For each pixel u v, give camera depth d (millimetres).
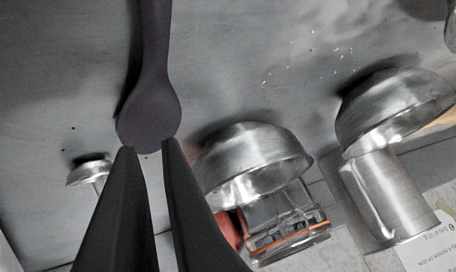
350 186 390
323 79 247
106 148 213
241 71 195
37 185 221
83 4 118
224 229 392
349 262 602
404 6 201
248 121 255
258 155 221
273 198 349
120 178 58
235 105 230
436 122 399
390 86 245
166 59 136
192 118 222
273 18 164
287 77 223
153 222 424
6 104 146
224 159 224
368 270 606
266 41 179
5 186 206
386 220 404
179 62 166
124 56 148
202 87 194
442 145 789
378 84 252
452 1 153
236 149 225
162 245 482
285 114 278
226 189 302
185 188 55
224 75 192
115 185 57
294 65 213
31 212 254
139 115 188
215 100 213
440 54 295
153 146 221
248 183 308
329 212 598
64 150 194
